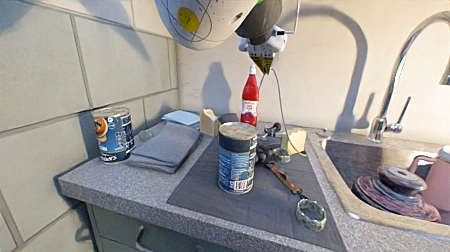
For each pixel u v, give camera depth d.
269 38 0.335
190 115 0.733
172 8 0.143
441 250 0.267
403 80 0.636
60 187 0.388
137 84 0.613
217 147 0.550
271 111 0.801
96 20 0.448
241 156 0.331
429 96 0.629
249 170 0.351
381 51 0.629
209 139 0.605
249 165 0.346
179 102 0.919
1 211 0.314
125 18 0.535
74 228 0.446
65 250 0.430
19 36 0.314
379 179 0.444
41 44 0.346
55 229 0.403
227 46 0.771
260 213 0.316
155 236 0.409
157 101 0.737
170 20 0.153
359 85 0.678
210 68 0.821
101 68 0.475
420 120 0.657
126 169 0.422
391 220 0.312
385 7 0.593
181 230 0.319
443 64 0.594
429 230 0.295
